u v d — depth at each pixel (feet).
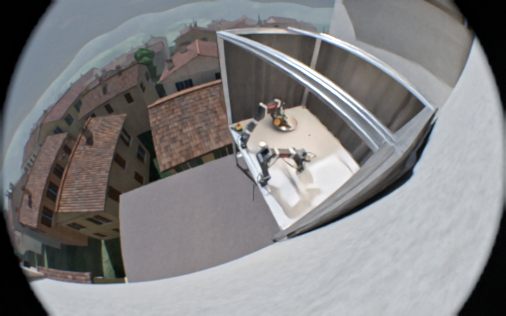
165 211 6.132
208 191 6.825
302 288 0.297
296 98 5.912
